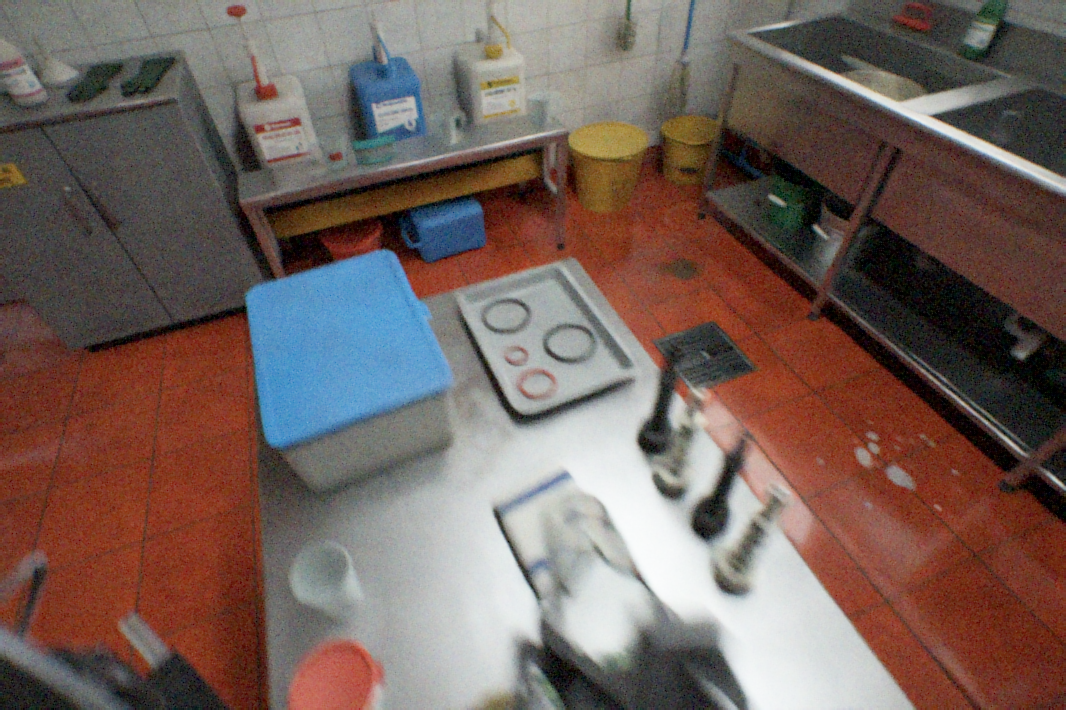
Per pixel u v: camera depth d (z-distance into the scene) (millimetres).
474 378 989
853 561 1583
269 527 807
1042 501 1683
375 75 2165
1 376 2258
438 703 643
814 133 2005
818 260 2285
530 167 2557
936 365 1866
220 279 2249
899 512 1679
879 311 2060
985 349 1906
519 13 2439
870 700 626
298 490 847
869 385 2022
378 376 791
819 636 674
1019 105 1756
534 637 353
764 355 2147
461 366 1011
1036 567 1549
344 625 707
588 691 311
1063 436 1503
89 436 2023
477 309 1113
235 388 2153
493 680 657
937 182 1640
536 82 2677
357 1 2192
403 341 838
